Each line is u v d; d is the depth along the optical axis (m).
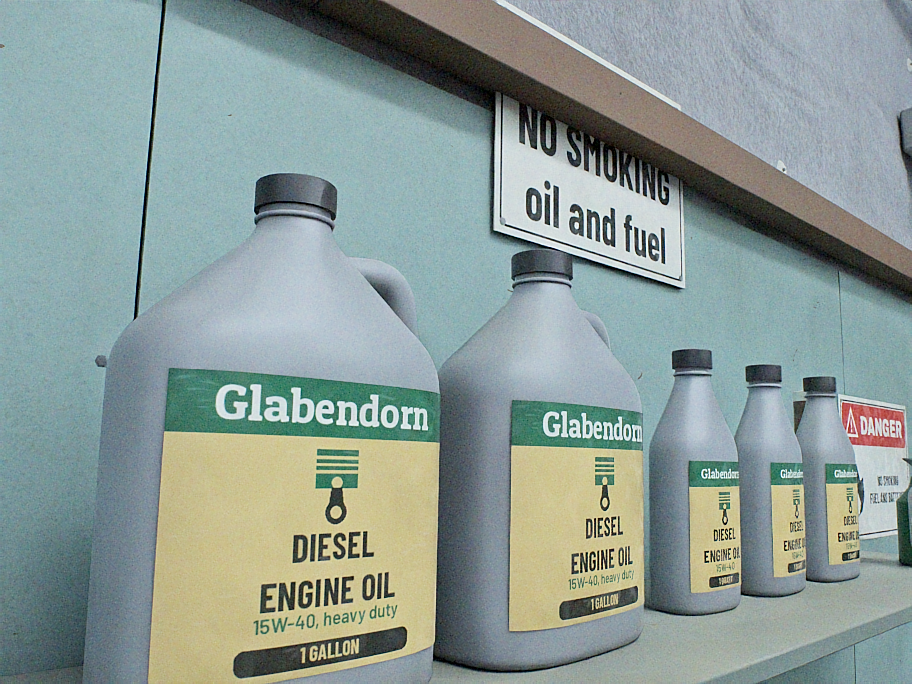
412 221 0.694
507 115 0.785
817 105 1.385
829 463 0.885
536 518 0.494
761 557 0.773
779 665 0.540
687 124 0.947
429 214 0.709
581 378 0.537
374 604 0.401
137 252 0.523
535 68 0.754
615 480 0.553
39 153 0.485
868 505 1.366
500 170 0.770
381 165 0.676
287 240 0.422
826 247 1.301
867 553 1.167
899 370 1.548
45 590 0.465
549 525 0.498
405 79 0.704
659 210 0.965
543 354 0.525
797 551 0.794
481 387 0.508
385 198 0.675
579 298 0.849
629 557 0.561
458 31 0.685
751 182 1.053
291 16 0.637
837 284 1.361
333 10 0.640
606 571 0.535
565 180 0.840
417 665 0.424
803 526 0.815
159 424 0.354
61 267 0.489
